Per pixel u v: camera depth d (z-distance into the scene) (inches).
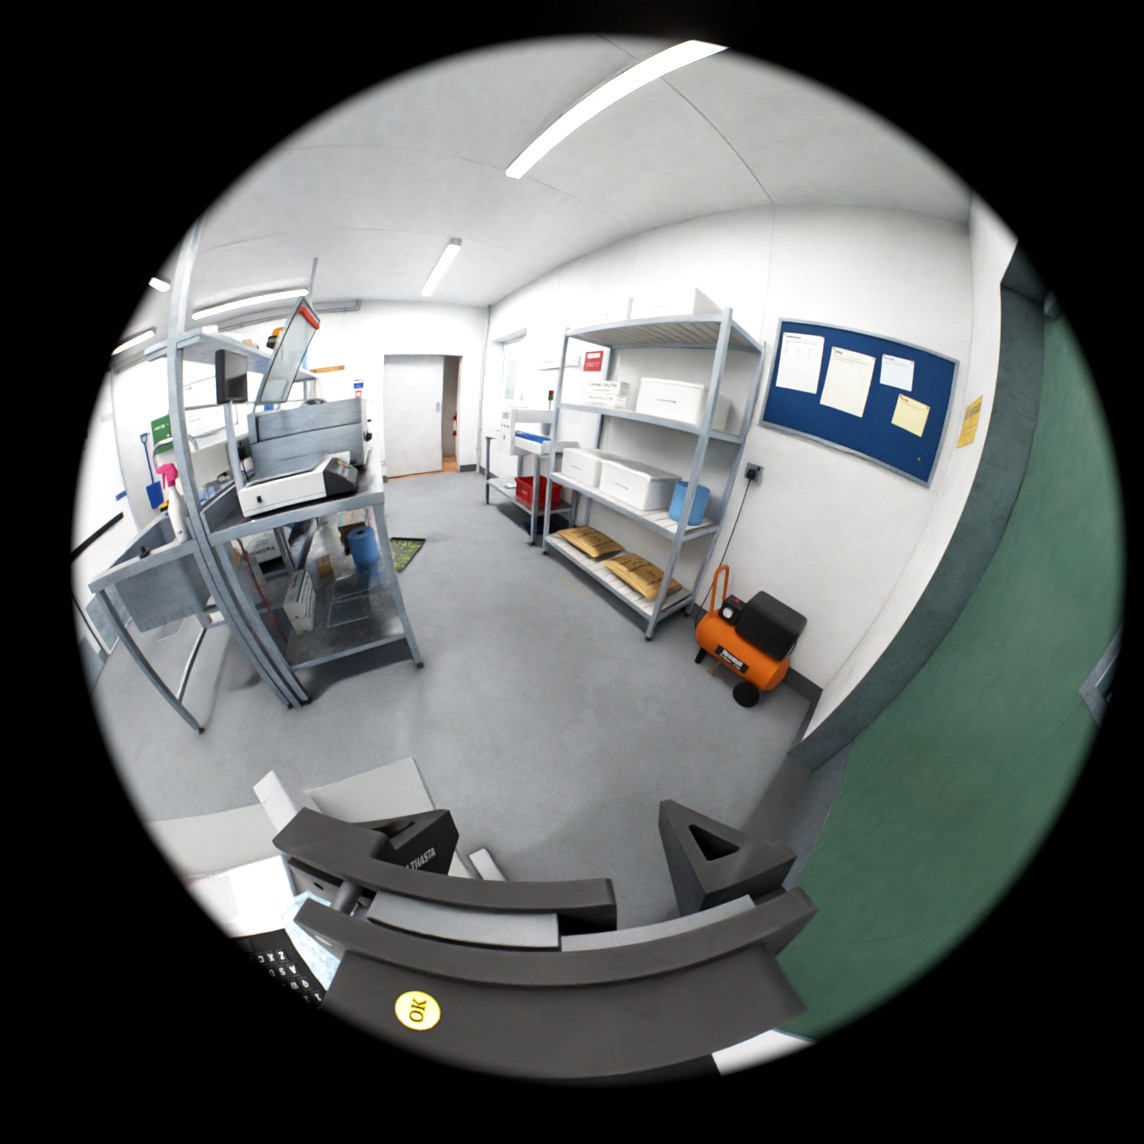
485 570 82.67
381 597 52.28
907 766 14.76
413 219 36.91
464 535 99.57
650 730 46.56
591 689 53.19
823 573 48.19
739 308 44.68
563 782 36.57
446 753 36.58
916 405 26.64
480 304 121.41
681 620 75.36
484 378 146.82
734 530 62.08
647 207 39.45
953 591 19.66
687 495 50.12
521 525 113.08
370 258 50.00
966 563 17.94
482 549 92.85
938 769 10.31
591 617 71.89
